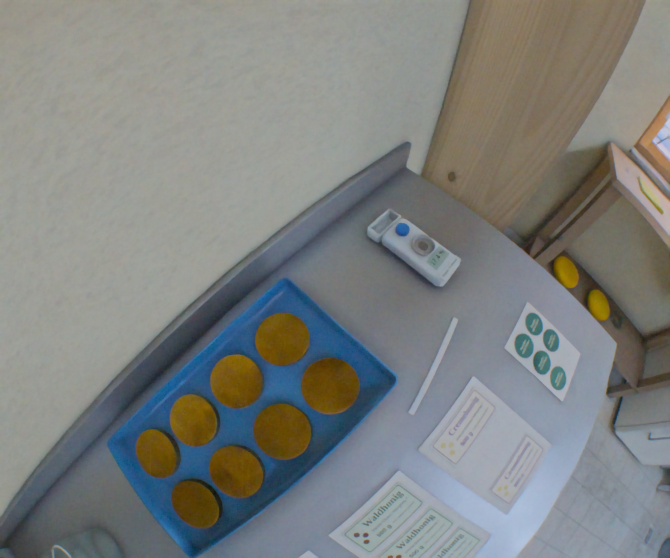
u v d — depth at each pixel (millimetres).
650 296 769
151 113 129
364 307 358
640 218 672
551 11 161
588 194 820
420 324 346
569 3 130
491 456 255
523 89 299
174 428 263
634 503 527
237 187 242
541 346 320
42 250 115
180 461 252
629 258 819
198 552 184
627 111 475
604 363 295
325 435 278
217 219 250
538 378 298
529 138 355
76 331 174
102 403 234
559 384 289
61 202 112
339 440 261
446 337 333
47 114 73
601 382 281
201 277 286
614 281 962
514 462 245
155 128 139
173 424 266
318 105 240
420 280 376
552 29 184
